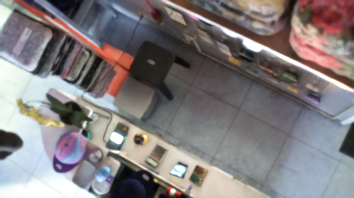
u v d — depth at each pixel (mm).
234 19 1200
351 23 935
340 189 3405
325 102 3063
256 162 3545
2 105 3999
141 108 3456
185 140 3666
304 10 965
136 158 2898
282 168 3504
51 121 2156
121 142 2900
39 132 3899
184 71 3745
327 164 3448
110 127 2956
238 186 2763
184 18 2840
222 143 3611
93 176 2538
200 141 3644
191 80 3724
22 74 4004
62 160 2486
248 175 3542
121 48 3869
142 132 2914
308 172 3465
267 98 3597
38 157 3870
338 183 3414
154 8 2947
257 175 3530
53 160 2580
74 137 2480
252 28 1189
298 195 3455
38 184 3837
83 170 2550
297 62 1208
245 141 3582
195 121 3673
